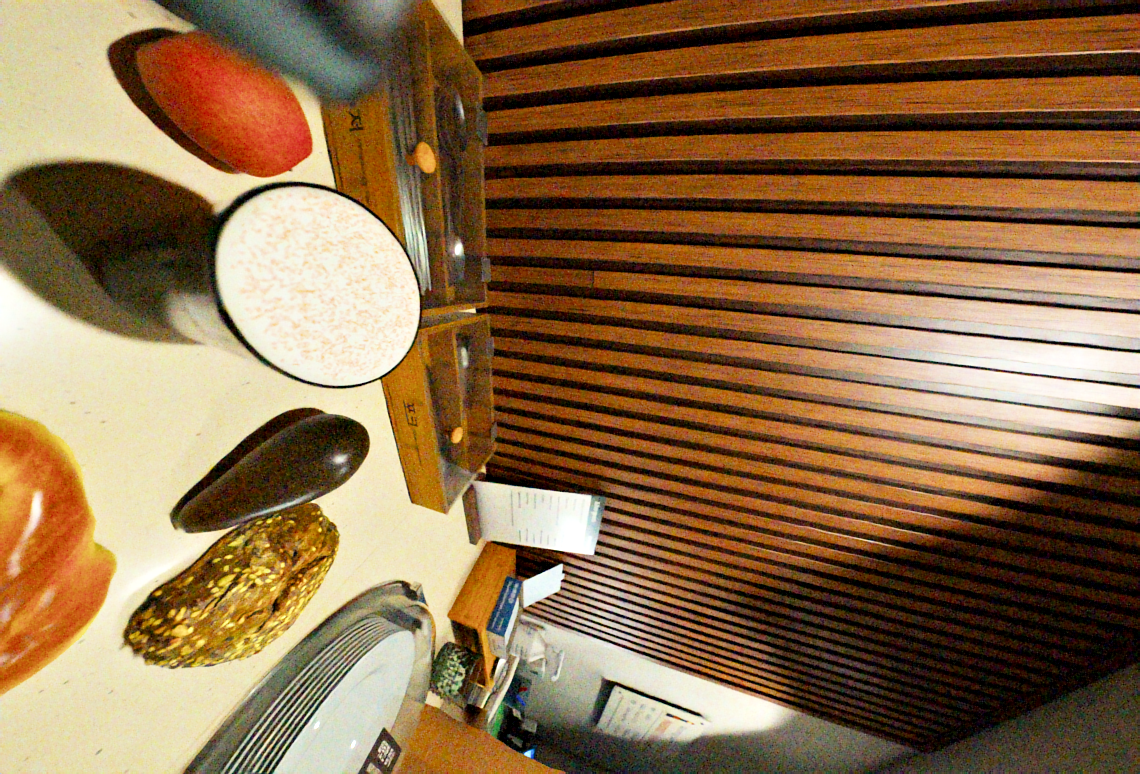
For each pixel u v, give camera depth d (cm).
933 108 24.2
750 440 42.4
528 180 36.9
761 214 31.3
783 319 34.8
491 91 33.9
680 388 42.4
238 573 17.1
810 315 35.0
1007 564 39.6
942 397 32.9
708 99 28.7
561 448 53.9
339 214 10.0
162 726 15.6
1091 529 33.3
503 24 32.0
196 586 15.6
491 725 92.9
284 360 9.1
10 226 9.6
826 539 45.3
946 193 26.1
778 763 80.8
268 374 19.1
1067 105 21.7
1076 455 30.9
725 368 39.3
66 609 10.1
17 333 10.1
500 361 49.9
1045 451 31.7
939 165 26.5
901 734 59.9
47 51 9.6
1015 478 35.0
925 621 46.1
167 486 14.9
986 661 45.8
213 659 16.0
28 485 9.2
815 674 59.6
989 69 23.1
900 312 31.0
